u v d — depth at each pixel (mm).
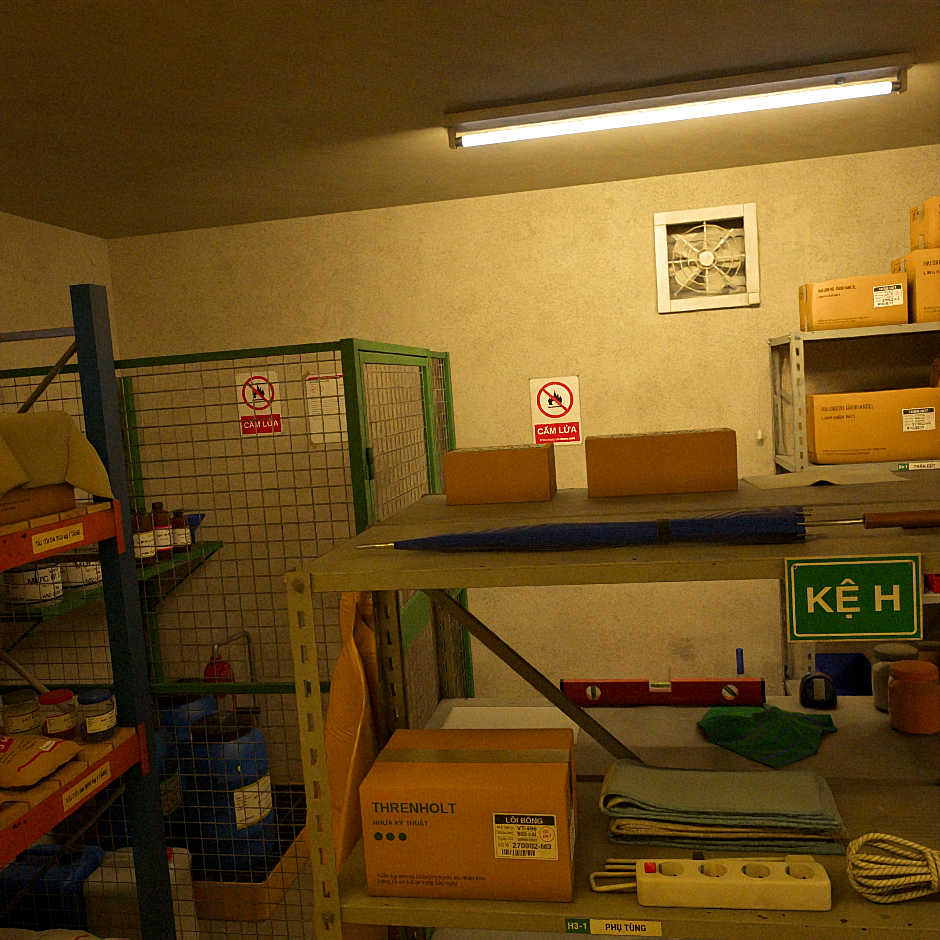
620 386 3605
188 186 3117
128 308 3963
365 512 2457
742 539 1211
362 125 2563
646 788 1433
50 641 3425
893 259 3370
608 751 1613
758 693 1938
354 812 1490
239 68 2062
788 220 3424
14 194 3052
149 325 3953
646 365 3577
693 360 3542
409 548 1311
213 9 1747
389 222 3709
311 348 2444
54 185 2973
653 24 1982
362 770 1524
